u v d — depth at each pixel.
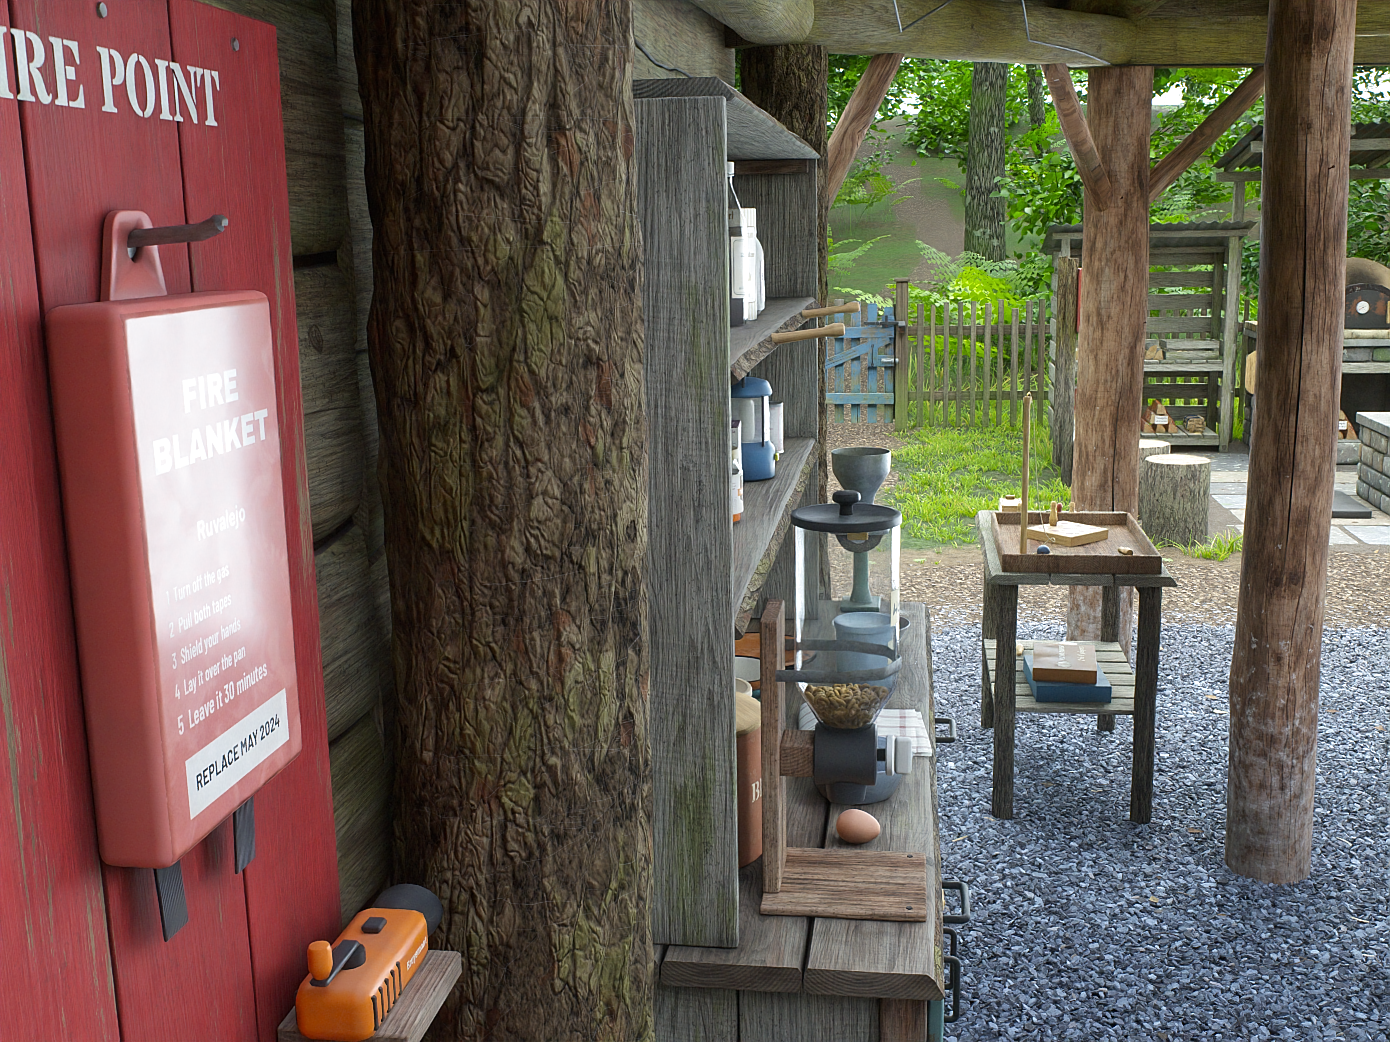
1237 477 9.342
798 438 2.815
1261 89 4.796
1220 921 3.469
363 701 1.159
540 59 0.988
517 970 1.112
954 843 3.959
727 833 1.563
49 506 0.698
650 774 1.202
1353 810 4.097
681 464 1.489
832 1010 1.586
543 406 1.030
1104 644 4.694
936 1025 1.605
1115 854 3.884
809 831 1.895
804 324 2.791
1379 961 3.285
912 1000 1.557
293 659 0.876
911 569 7.064
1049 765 4.517
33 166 0.682
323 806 1.028
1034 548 4.165
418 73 0.987
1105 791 4.300
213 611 0.774
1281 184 3.379
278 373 0.949
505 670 1.068
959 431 11.671
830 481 9.518
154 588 0.713
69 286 0.712
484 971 1.119
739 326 2.001
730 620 1.515
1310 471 3.463
